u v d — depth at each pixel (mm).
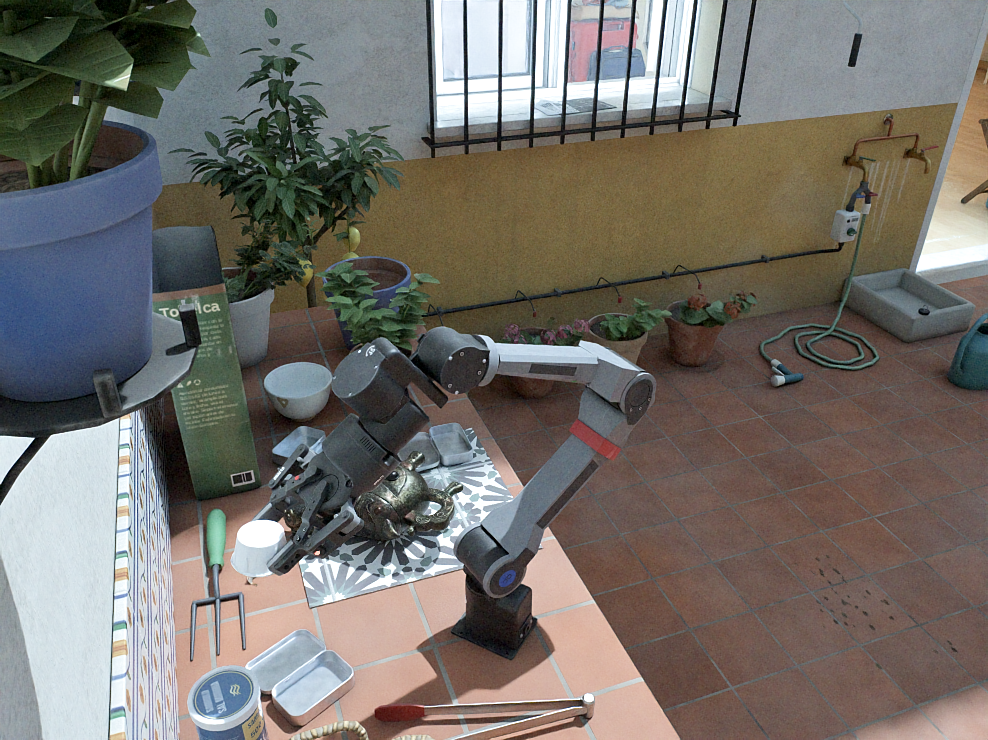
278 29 2530
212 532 1254
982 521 2618
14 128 324
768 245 3629
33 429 376
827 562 2463
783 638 2219
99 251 362
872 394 3250
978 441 2984
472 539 1064
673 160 3245
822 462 2877
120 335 394
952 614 2292
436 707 1002
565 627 1131
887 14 3246
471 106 3018
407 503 1229
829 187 3583
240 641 1110
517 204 3108
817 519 2625
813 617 2282
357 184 2189
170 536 1284
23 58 274
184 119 2567
